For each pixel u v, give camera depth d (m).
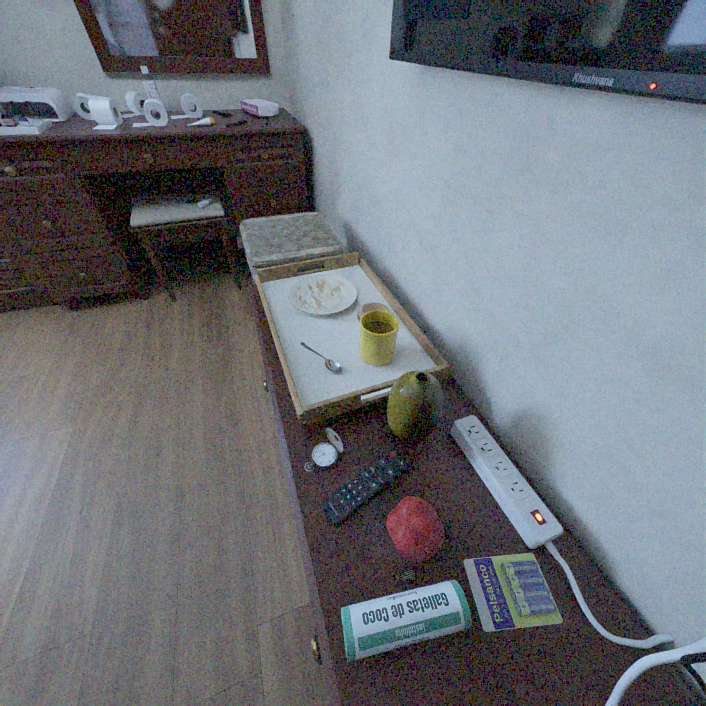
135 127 1.330
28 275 1.558
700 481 0.349
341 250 1.052
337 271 1.003
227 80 1.619
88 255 1.493
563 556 0.486
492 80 0.483
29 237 1.383
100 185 1.468
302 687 0.731
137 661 0.759
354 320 0.831
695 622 0.389
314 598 0.447
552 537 0.474
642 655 0.413
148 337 1.542
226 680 0.738
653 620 0.437
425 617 0.394
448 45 0.471
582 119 0.378
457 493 0.548
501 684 0.391
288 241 1.069
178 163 1.371
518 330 0.541
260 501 1.011
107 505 0.999
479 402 0.695
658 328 0.351
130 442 1.150
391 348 0.689
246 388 1.330
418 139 0.694
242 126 1.399
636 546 0.434
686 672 0.414
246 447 1.141
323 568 0.469
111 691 0.726
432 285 0.771
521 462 0.610
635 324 0.372
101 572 0.878
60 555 0.906
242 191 1.528
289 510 0.993
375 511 0.525
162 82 1.551
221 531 0.950
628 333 0.381
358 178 1.066
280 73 1.667
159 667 0.752
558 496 0.542
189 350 1.484
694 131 0.294
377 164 0.909
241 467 1.088
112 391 1.310
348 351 0.749
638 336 0.371
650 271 0.347
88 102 1.286
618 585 0.474
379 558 0.478
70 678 0.741
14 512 0.984
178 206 1.546
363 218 1.104
